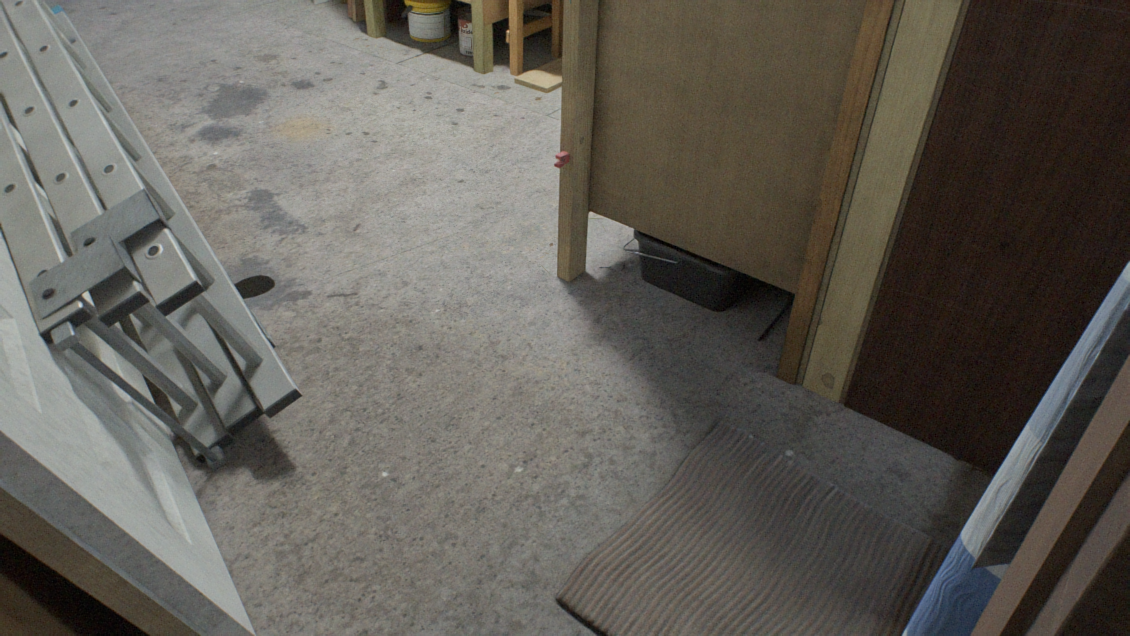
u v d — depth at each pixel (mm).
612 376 1668
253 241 2030
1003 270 1301
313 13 3412
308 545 1325
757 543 1344
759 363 1713
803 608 1251
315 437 1513
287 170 2326
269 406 1423
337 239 2048
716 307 1838
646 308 1854
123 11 3362
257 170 2321
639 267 1985
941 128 1258
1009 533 538
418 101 2731
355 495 1409
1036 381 1353
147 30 3194
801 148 1474
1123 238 1177
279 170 2325
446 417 1563
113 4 3428
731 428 1541
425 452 1491
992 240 1290
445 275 1936
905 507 1420
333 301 1844
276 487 1418
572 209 1812
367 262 1971
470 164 2385
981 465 1490
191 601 1078
